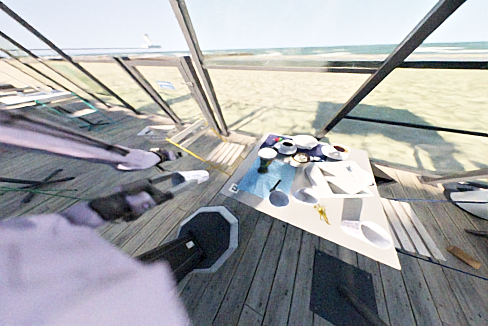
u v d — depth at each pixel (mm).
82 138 173
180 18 690
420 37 455
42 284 63
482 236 825
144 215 1000
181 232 717
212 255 634
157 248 476
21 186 1252
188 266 497
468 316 595
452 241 820
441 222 908
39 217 128
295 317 605
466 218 925
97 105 3128
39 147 144
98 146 189
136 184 198
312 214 392
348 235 346
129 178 1297
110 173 1357
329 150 585
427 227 886
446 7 388
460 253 767
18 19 1259
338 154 551
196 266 599
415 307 619
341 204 414
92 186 1230
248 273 728
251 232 889
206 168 1378
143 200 187
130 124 2262
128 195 190
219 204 1055
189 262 519
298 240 846
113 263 85
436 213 957
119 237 886
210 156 963
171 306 61
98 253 94
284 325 589
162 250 476
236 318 607
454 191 1080
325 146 629
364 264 745
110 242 871
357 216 384
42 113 2795
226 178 1265
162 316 56
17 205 1094
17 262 76
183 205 1057
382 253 315
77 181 1287
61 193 1177
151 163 284
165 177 287
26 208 1073
